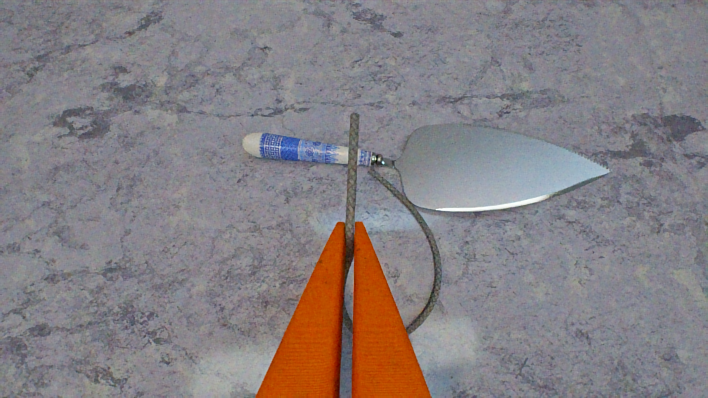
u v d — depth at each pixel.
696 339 0.176
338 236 0.124
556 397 0.171
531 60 0.235
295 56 0.244
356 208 0.206
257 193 0.212
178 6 0.263
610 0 0.248
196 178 0.217
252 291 0.193
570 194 0.204
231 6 0.261
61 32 0.260
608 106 0.221
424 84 0.232
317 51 0.244
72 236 0.208
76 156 0.225
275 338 0.185
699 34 0.236
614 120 0.218
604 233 0.195
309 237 0.202
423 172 0.205
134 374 0.182
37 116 0.236
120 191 0.216
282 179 0.214
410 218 0.203
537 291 0.187
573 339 0.179
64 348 0.187
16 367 0.185
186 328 0.188
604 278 0.188
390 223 0.202
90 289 0.197
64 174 0.221
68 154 0.226
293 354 0.081
